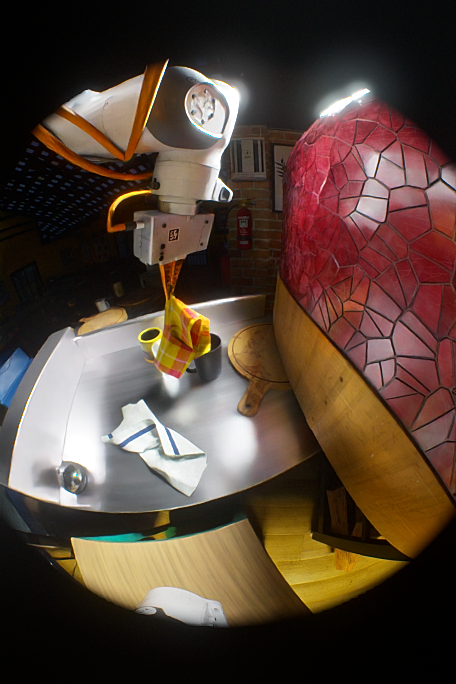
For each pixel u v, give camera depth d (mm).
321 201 178
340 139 77
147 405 414
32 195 875
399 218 76
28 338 1644
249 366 500
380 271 124
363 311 164
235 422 377
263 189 1098
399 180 51
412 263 83
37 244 2775
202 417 390
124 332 571
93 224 4116
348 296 184
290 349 391
